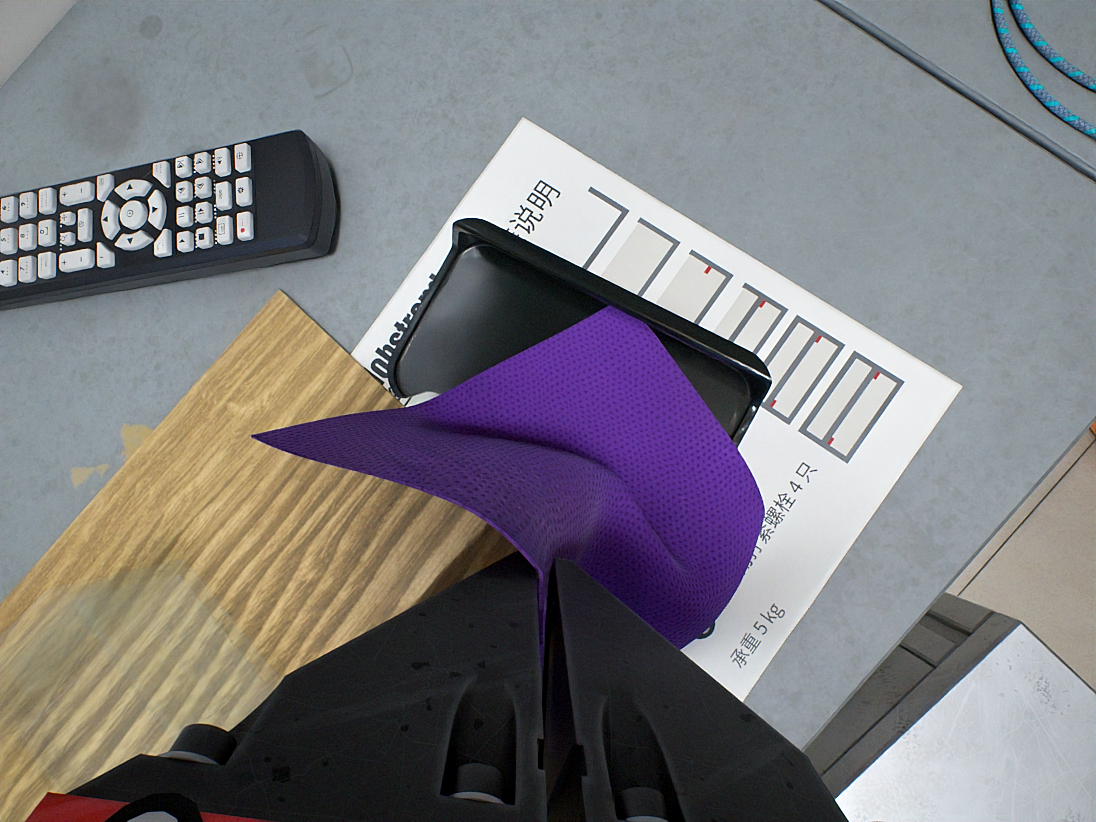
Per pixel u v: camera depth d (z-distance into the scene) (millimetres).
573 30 228
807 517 196
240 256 214
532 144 224
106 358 237
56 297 235
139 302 239
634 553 164
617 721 68
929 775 234
